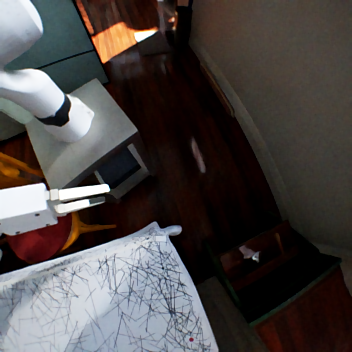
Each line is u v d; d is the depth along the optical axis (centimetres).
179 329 27.7
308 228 89.7
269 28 67.5
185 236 105.6
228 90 130.2
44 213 15.2
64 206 21.0
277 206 116.2
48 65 92.4
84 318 26.6
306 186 84.2
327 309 49.6
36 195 14.4
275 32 65.6
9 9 15.1
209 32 119.6
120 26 170.3
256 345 40.0
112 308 27.9
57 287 27.8
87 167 44.7
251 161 125.4
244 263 76.9
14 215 12.2
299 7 49.4
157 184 114.3
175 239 104.5
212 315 64.0
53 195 15.9
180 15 120.5
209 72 141.3
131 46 157.4
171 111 132.6
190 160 121.3
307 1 45.5
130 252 31.8
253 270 76.0
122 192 97.1
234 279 74.1
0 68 19.5
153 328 27.4
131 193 110.9
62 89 117.7
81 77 116.0
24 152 111.9
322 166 69.8
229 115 134.7
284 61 68.9
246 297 64.1
